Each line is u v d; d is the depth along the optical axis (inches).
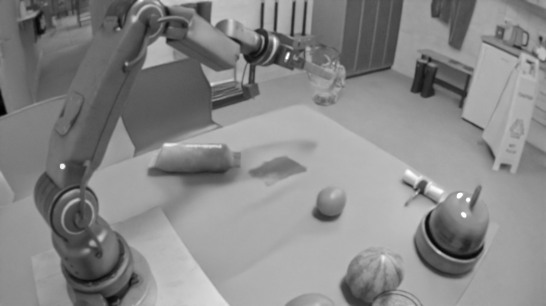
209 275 19.10
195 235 21.97
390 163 30.60
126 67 11.32
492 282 45.68
